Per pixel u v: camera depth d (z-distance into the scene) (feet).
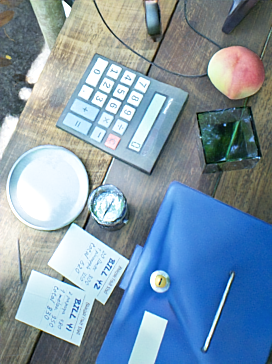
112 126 3.231
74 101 3.312
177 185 2.855
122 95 3.277
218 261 2.709
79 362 2.879
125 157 3.143
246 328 2.595
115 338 2.647
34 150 3.240
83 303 2.970
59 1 3.604
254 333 2.584
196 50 3.387
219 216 2.779
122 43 3.436
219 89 3.167
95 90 3.328
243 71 3.050
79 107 3.292
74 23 3.547
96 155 3.239
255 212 3.027
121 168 3.196
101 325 2.926
